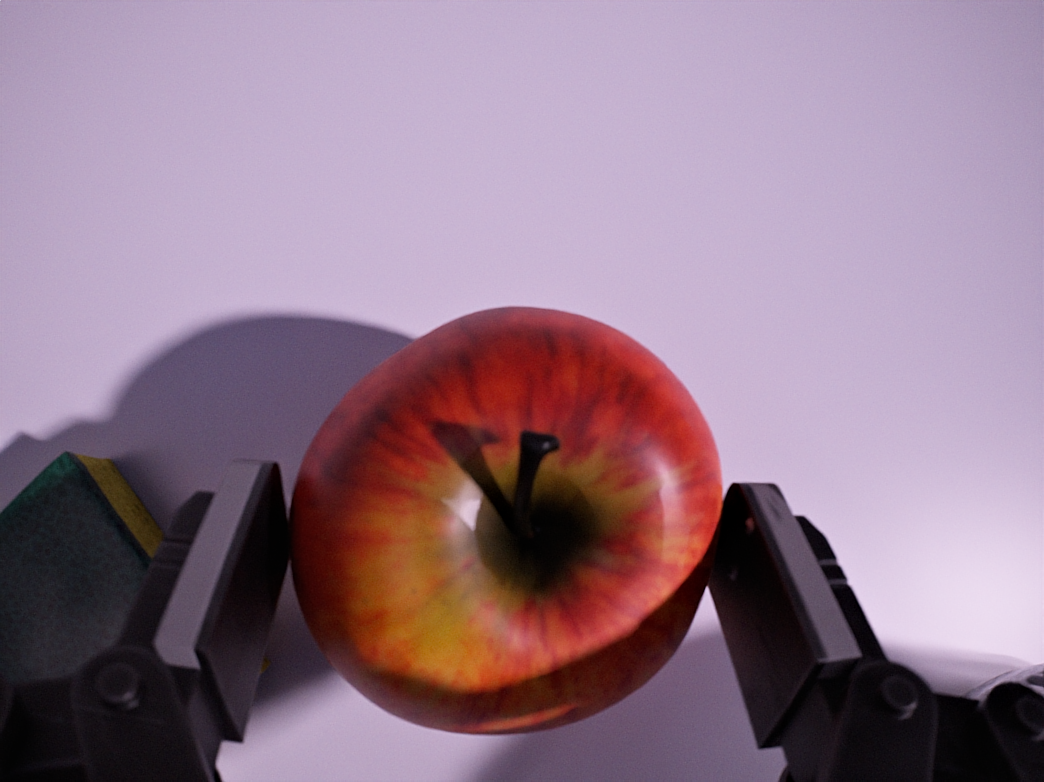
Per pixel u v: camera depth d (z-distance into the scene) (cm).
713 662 14.8
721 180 17.5
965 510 16.7
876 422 16.8
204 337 14.6
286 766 12.9
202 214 15.2
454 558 8.5
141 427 14.0
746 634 9.5
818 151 18.3
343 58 16.6
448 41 17.1
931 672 15.6
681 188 17.2
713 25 18.7
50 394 13.7
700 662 14.8
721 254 17.0
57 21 15.6
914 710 6.6
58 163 14.8
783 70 18.7
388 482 8.7
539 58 17.4
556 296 16.1
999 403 17.6
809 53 19.1
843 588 9.0
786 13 19.3
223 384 14.5
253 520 8.8
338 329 15.1
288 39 16.5
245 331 14.8
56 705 6.2
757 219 17.4
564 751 13.9
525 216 16.4
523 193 16.5
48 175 14.7
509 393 8.9
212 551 8.1
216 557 8.1
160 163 15.3
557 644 8.6
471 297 15.8
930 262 18.2
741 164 17.7
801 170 18.0
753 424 16.2
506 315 10.1
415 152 16.3
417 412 9.0
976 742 6.5
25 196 14.5
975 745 6.5
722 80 18.3
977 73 20.6
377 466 8.8
